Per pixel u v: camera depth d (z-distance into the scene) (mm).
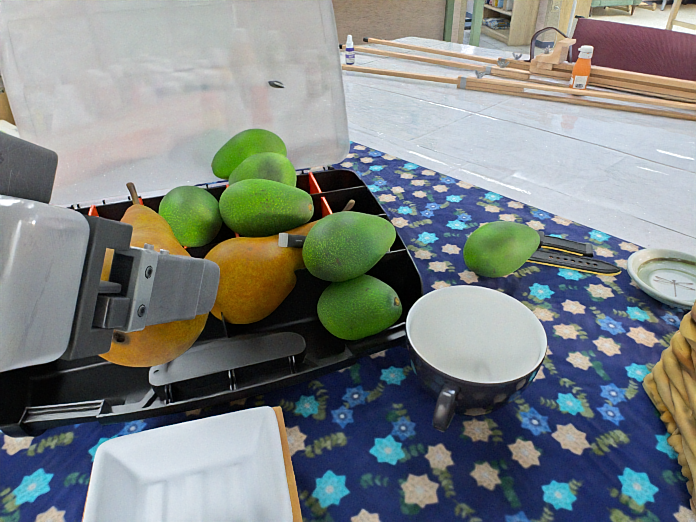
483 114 941
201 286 235
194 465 309
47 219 133
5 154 151
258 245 400
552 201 642
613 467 326
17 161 155
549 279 500
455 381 311
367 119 930
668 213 610
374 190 677
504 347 385
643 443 340
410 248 554
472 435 350
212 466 310
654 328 436
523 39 4905
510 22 4801
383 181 700
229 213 424
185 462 307
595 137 830
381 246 392
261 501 288
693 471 294
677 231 570
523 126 881
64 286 143
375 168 738
